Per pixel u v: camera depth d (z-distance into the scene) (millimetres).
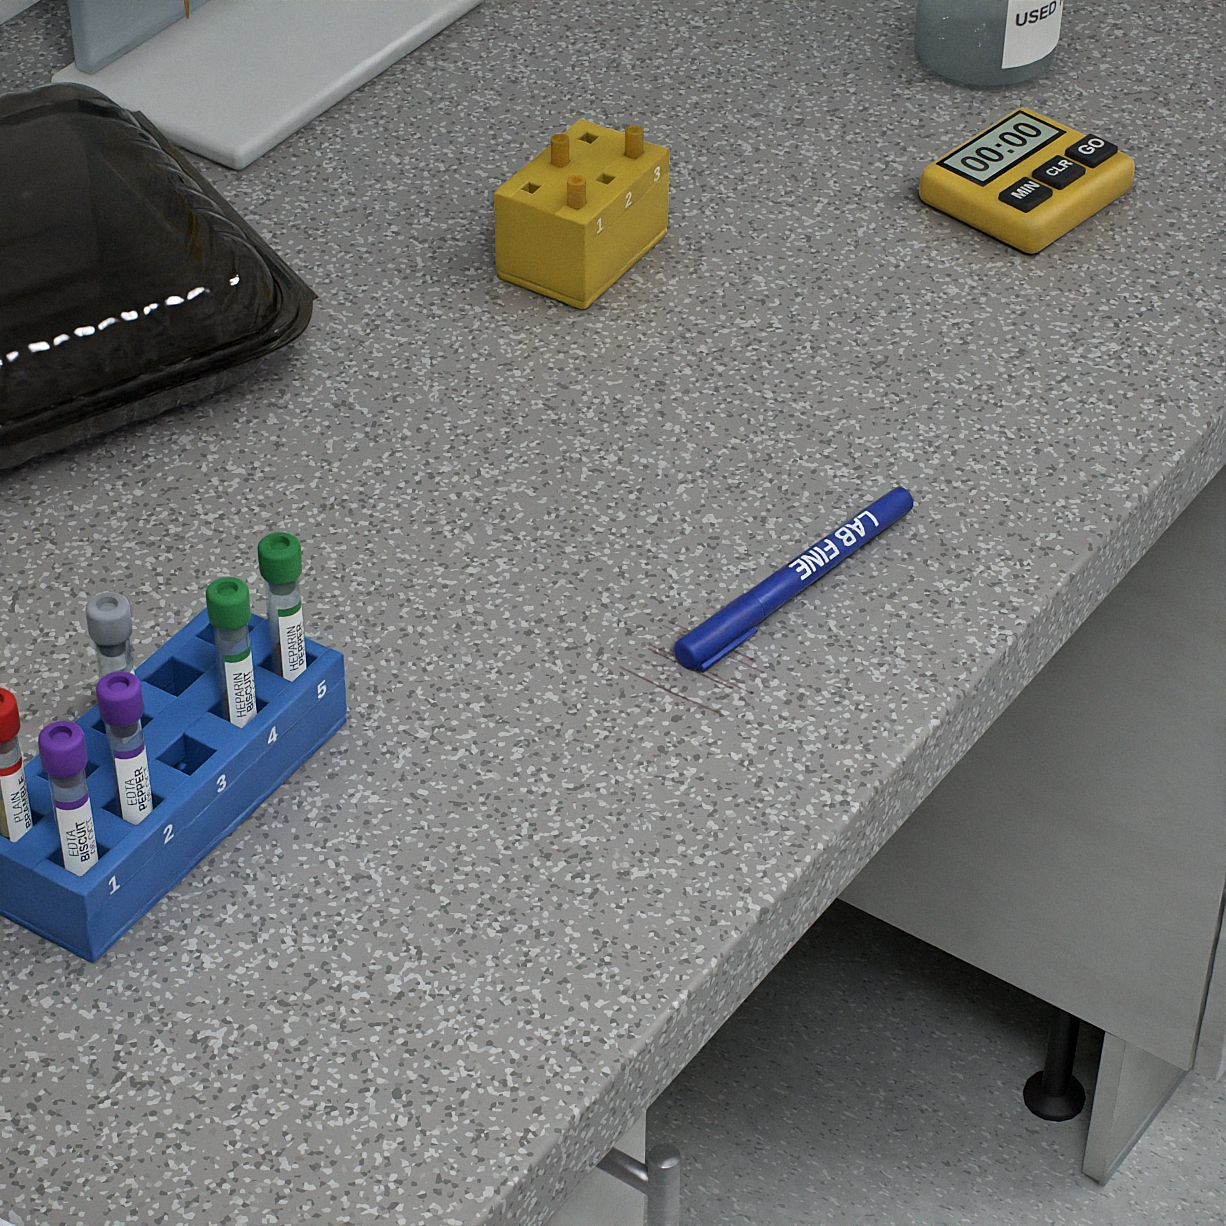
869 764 1189
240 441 1334
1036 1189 2171
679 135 1514
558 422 1345
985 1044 2269
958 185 1449
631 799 1174
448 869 1146
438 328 1396
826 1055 2260
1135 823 1955
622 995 1101
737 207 1469
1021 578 1271
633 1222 1259
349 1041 1085
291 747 1173
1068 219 1443
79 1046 1082
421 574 1270
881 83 1551
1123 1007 2057
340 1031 1088
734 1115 2218
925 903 2117
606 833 1161
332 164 1493
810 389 1364
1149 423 1348
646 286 1421
